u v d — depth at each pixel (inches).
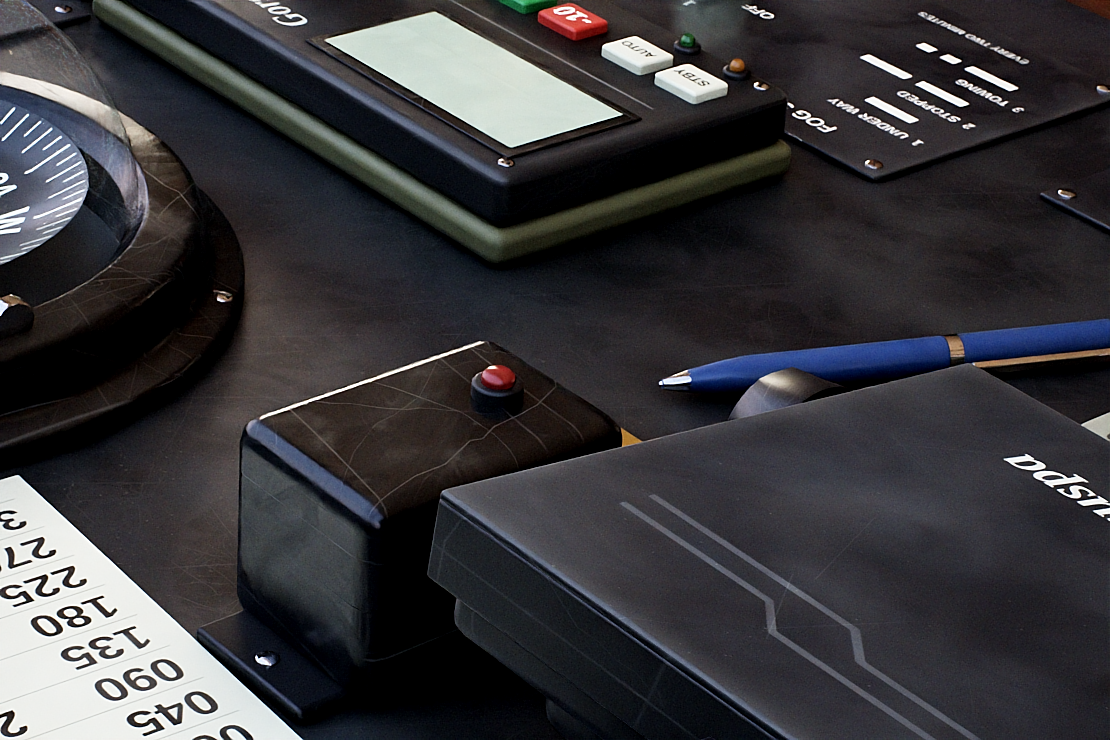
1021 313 33.74
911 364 32.05
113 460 29.77
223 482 29.55
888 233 35.24
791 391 27.04
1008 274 34.54
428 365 27.62
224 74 36.93
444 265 33.80
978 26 40.60
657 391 31.67
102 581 27.81
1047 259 34.93
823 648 22.39
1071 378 32.52
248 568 27.11
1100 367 32.77
